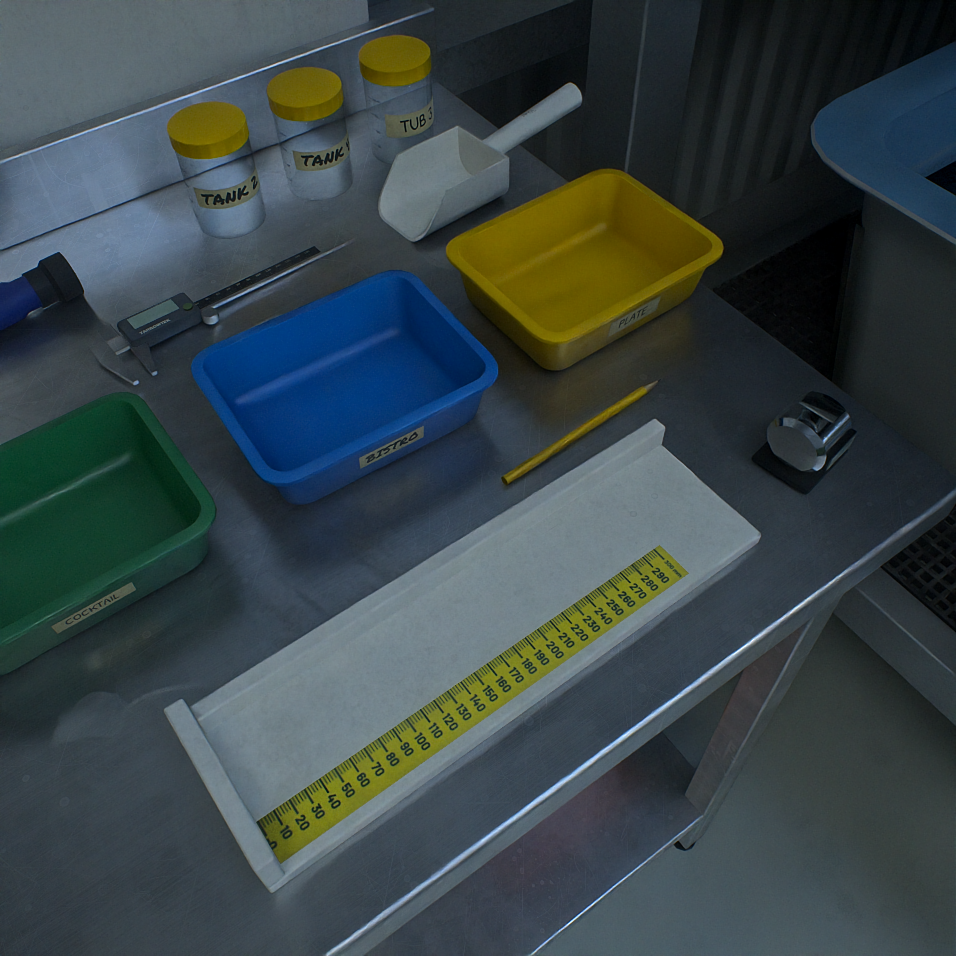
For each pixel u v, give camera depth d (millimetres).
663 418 707
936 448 1204
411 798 534
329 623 568
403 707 555
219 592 620
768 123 1897
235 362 696
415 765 533
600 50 1070
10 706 573
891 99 1078
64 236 855
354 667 572
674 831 1220
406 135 886
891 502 656
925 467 674
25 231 844
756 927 1313
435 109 974
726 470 675
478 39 1148
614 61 1059
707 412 710
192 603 615
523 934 1148
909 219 1031
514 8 1188
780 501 658
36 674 586
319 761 536
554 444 684
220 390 694
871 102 1075
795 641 843
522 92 1449
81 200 856
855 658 1563
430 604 598
